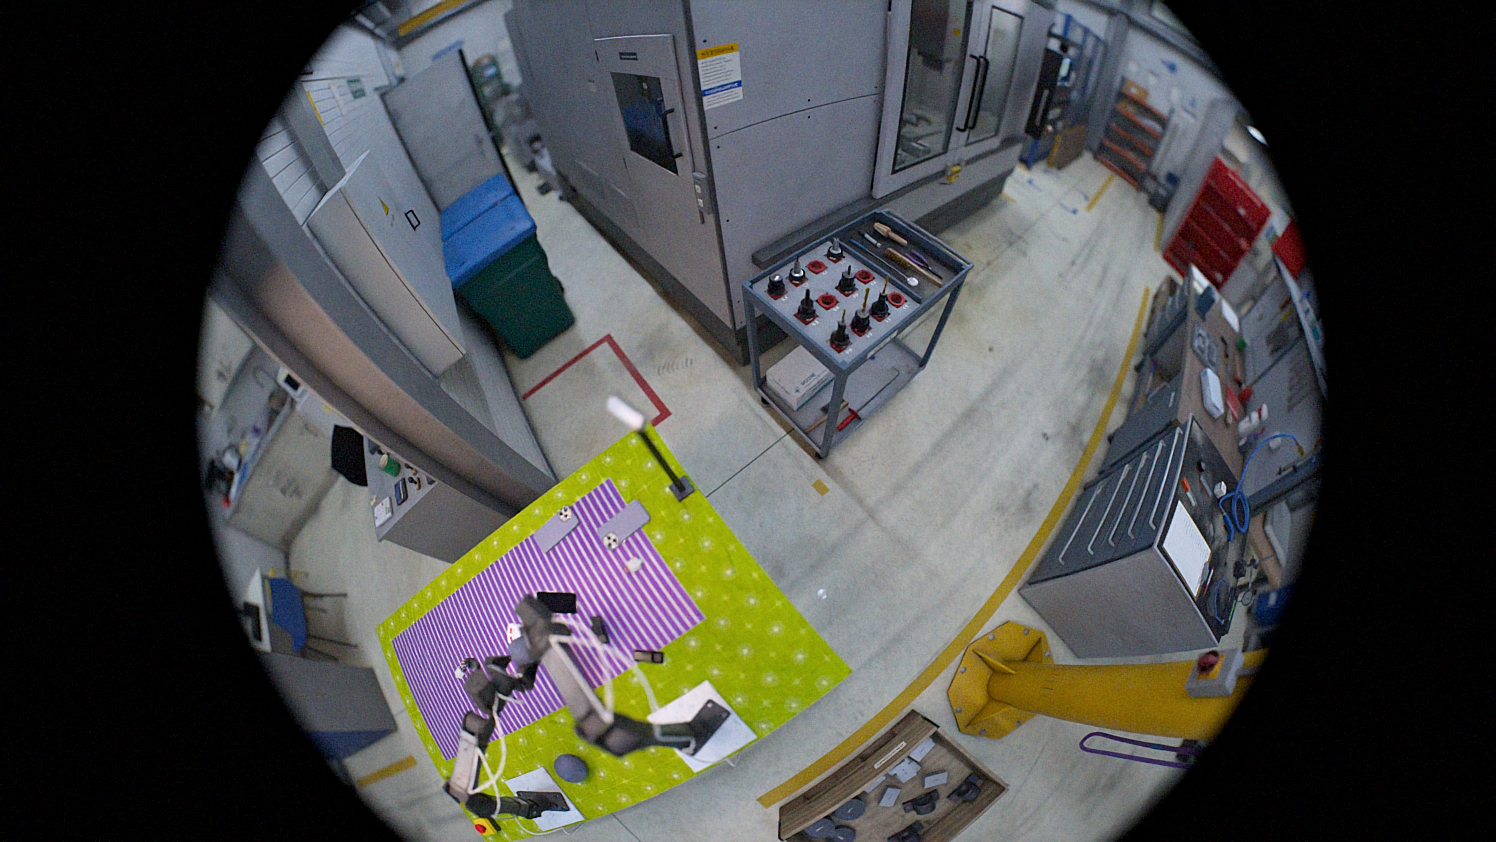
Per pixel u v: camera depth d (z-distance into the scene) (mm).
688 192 1372
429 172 2231
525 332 2339
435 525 1396
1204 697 271
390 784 835
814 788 1204
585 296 2752
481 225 1865
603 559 1075
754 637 958
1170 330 1751
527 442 1932
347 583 1625
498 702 609
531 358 2499
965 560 1733
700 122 1038
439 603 972
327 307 485
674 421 2203
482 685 577
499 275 1917
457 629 932
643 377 2359
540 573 1050
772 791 1220
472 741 481
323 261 492
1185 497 803
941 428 2095
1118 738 557
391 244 795
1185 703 319
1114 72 2917
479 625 949
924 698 1412
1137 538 903
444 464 1110
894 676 1489
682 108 1040
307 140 381
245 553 1014
